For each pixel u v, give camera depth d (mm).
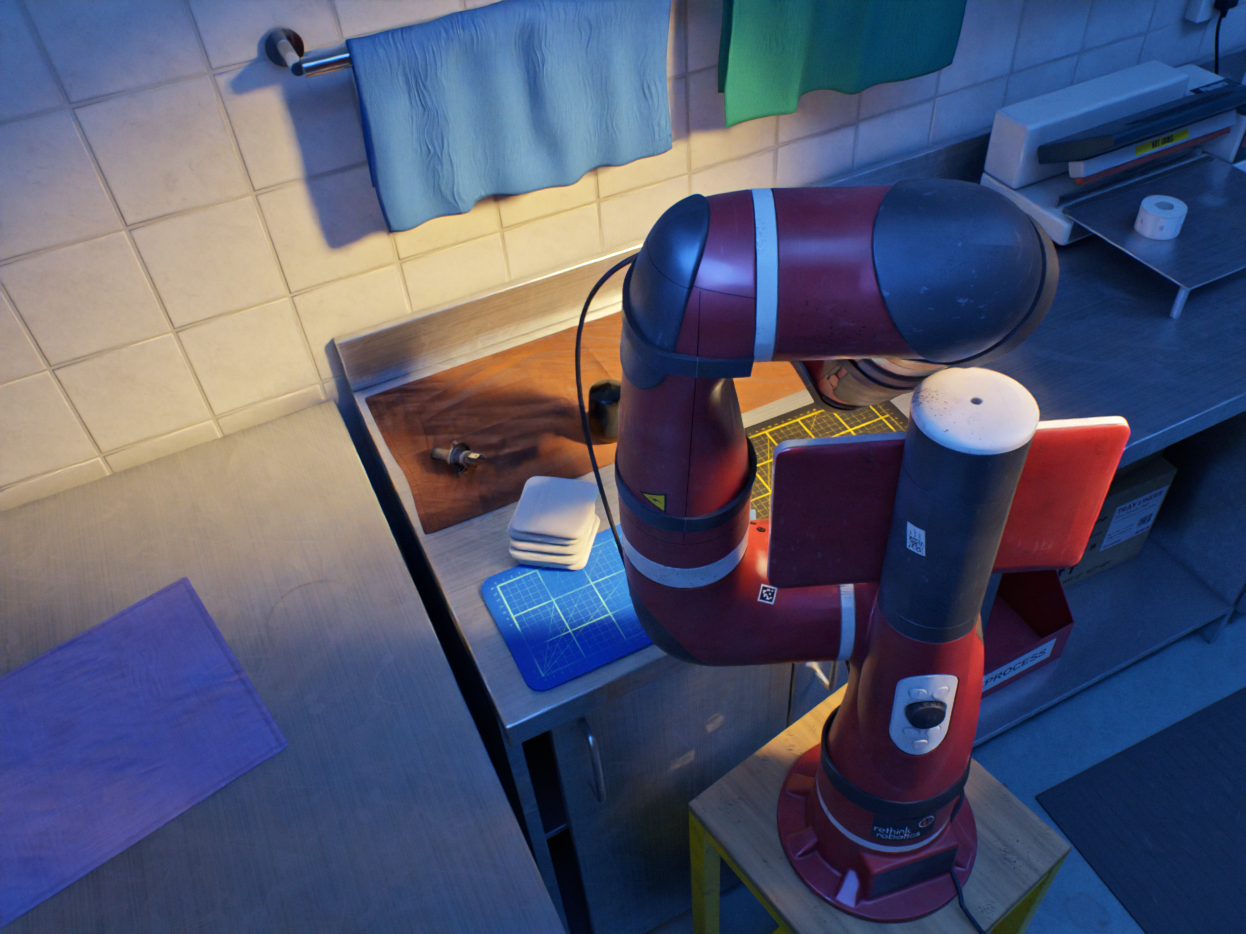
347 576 1219
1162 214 1486
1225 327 1449
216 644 1157
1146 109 1668
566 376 1463
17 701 1118
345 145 1262
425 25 1133
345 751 1048
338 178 1285
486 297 1471
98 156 1144
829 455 725
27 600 1224
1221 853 1797
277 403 1450
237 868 965
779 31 1322
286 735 1066
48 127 1104
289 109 1205
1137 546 2095
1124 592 2062
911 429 683
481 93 1200
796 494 750
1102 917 1736
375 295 1413
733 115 1376
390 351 1454
